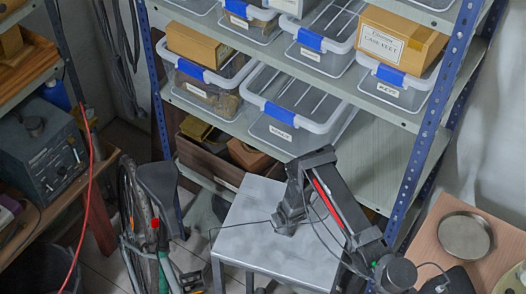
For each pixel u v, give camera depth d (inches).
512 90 68.67
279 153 74.67
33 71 83.01
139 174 74.42
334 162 52.93
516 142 73.43
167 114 108.97
